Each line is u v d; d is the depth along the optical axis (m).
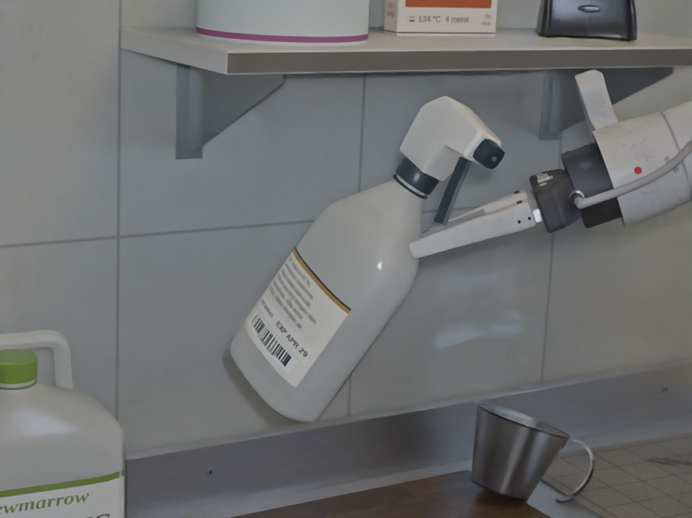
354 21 1.352
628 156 1.005
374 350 1.704
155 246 1.518
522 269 1.801
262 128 1.556
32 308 1.459
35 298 1.458
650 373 1.927
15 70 1.394
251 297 1.596
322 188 1.614
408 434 1.725
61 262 1.465
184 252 1.538
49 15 1.400
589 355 1.897
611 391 1.895
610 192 0.970
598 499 1.673
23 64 1.397
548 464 1.639
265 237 1.588
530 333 1.832
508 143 1.743
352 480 1.695
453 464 1.769
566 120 1.742
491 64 1.401
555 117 1.759
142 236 1.507
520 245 1.790
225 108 1.427
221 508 1.605
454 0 1.513
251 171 1.560
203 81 1.464
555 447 1.629
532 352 1.841
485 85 1.705
